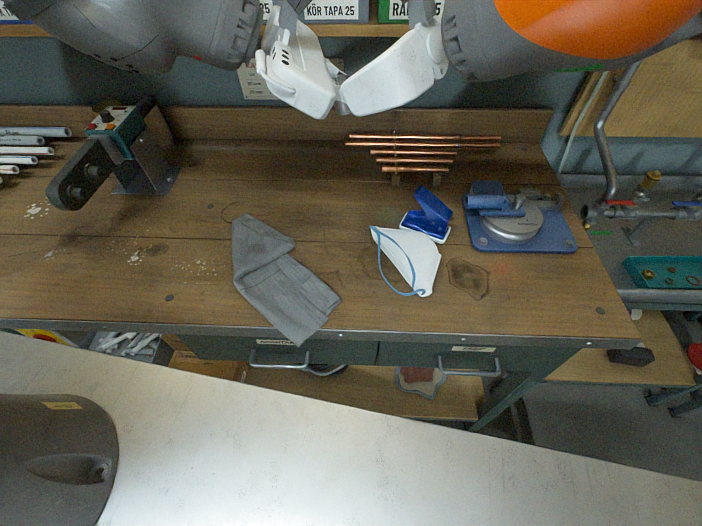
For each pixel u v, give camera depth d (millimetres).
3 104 927
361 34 582
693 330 1554
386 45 783
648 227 915
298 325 585
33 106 917
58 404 422
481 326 588
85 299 634
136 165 862
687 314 1586
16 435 343
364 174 858
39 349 533
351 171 866
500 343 602
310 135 945
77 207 633
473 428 1250
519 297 624
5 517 319
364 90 340
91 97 912
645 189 757
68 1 285
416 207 779
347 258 687
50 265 686
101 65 845
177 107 903
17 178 867
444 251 695
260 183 841
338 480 419
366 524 392
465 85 845
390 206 782
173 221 761
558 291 631
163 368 511
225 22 351
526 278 650
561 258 680
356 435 450
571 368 1203
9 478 324
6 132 919
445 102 881
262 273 660
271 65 373
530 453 434
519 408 1353
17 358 524
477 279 650
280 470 426
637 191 773
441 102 882
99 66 847
